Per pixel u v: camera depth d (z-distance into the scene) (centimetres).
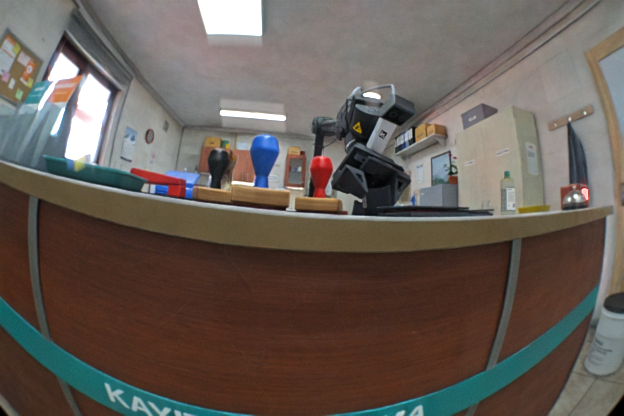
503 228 22.0
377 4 178.7
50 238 17.3
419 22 190.2
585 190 39.7
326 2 184.1
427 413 18.2
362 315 21.2
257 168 25.7
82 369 13.4
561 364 21.5
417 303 22.0
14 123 24.7
